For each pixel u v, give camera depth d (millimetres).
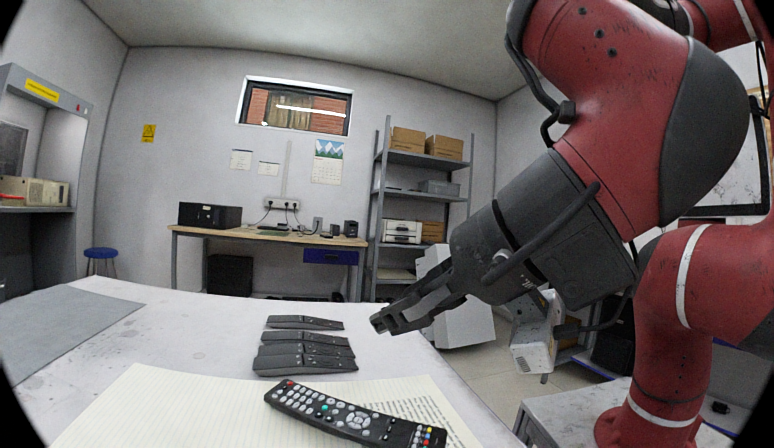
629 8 97
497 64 2221
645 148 96
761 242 103
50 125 1027
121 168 1862
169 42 1915
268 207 2287
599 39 110
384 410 289
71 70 1164
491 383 1376
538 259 141
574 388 1228
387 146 2140
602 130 114
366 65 2517
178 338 360
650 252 251
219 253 2151
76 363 190
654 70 89
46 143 1021
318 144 2419
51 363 158
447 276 184
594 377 1306
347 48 2230
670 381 209
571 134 135
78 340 233
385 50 2229
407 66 2476
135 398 194
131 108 1879
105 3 1136
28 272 906
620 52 102
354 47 2209
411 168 2679
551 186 134
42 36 733
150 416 180
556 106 143
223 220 1668
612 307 1230
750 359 458
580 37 120
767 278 86
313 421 233
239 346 391
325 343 437
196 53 2066
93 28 1244
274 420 241
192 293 575
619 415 277
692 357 196
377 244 2105
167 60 1977
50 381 132
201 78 2093
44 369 140
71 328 248
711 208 216
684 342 208
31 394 93
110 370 217
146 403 196
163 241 1994
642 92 96
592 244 123
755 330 87
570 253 131
